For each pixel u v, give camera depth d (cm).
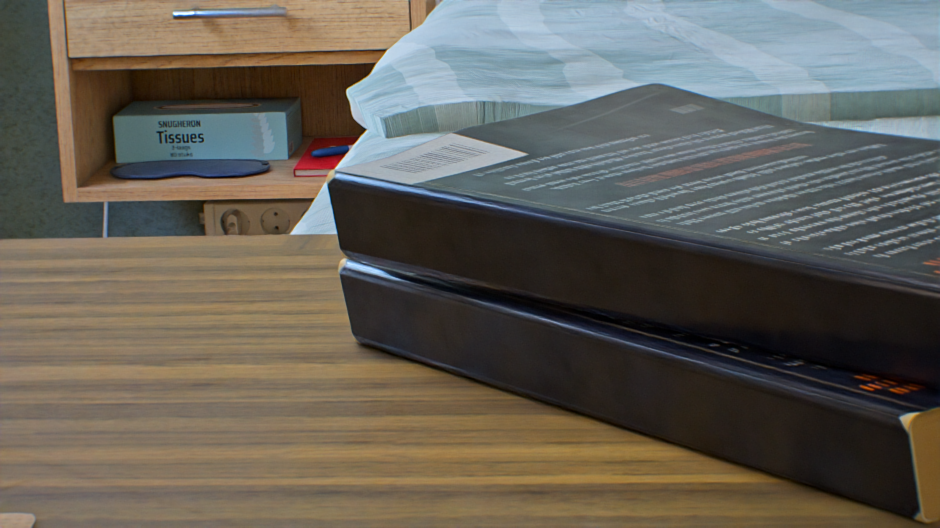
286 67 347.4
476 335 56.1
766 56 198.9
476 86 187.5
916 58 195.0
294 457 52.0
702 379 50.2
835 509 47.6
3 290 67.3
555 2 233.7
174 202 356.6
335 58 315.1
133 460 52.3
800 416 48.2
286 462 51.7
